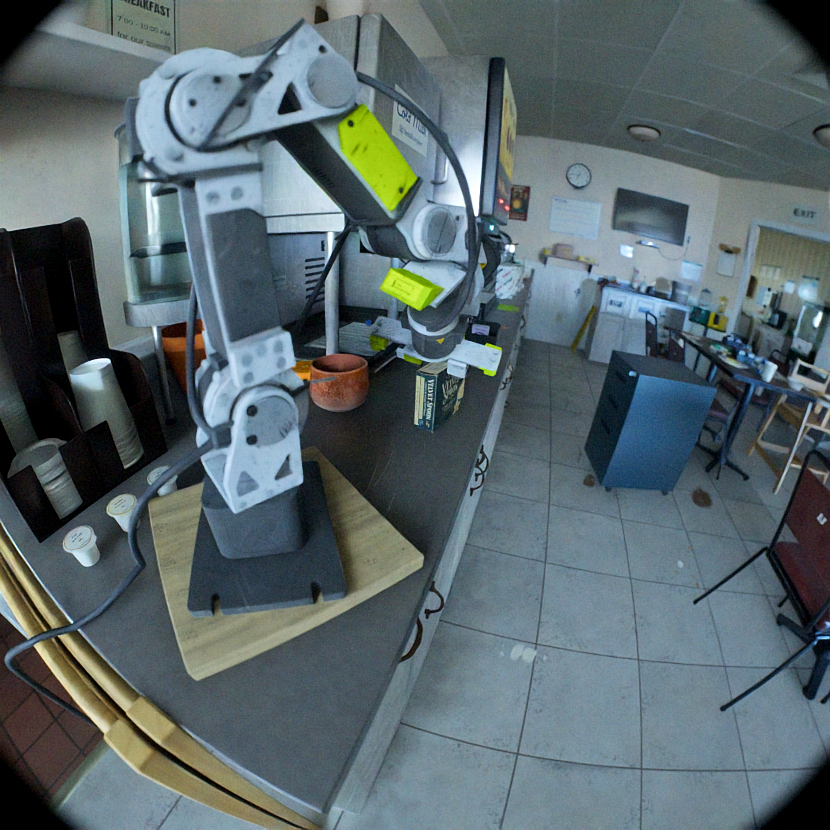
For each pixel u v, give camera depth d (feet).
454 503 1.280
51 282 1.116
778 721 1.972
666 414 5.074
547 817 1.775
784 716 1.992
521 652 3.376
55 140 1.019
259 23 1.811
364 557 0.968
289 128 0.636
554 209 12.337
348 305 3.446
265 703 0.603
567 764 2.200
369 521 1.098
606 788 1.921
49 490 0.867
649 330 8.288
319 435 1.628
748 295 15.702
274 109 0.492
